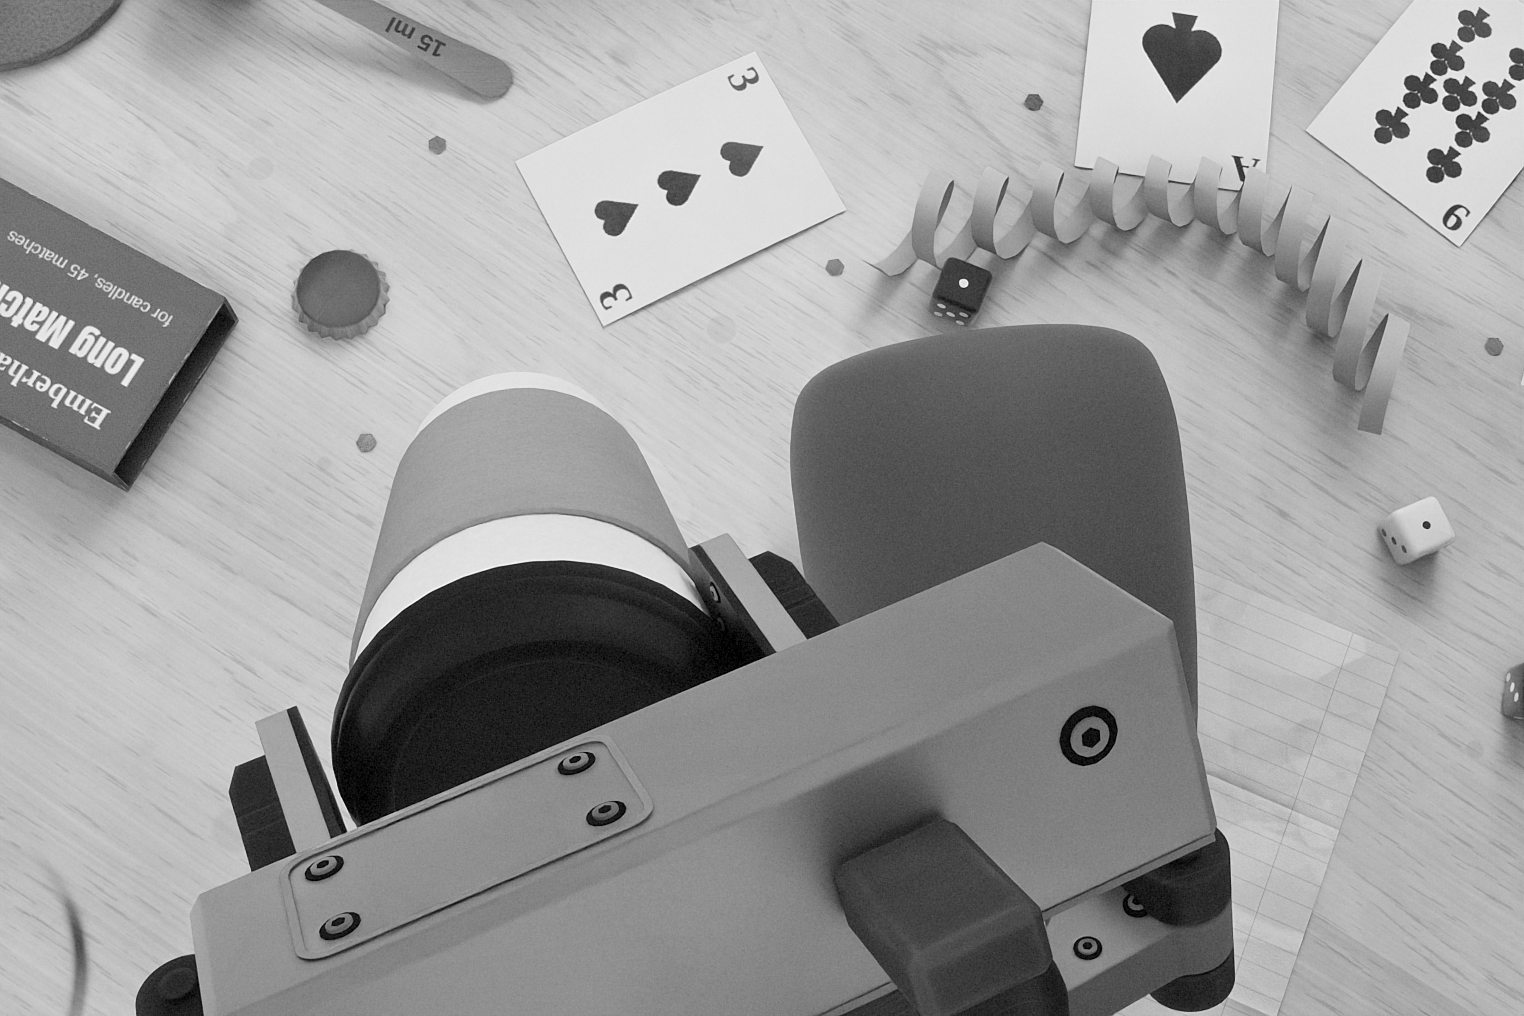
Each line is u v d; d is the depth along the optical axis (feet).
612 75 2.122
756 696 0.601
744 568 1.011
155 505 1.973
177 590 1.952
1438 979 1.921
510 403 1.175
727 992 0.561
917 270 2.083
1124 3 2.173
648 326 2.050
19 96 2.078
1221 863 0.799
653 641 0.960
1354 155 2.143
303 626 1.950
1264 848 1.942
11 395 1.923
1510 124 2.160
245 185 2.066
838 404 1.725
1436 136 2.151
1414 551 1.980
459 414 1.180
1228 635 1.996
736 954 0.559
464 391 1.231
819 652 0.617
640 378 2.035
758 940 0.560
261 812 0.946
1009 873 0.582
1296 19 2.185
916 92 2.136
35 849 1.880
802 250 2.082
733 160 2.099
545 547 0.994
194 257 2.043
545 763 0.599
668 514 1.129
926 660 0.592
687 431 2.023
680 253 2.068
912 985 0.513
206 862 1.886
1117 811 0.589
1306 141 2.147
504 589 0.958
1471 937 1.933
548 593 0.959
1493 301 2.110
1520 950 1.933
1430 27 2.186
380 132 2.090
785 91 2.128
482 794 0.592
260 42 2.109
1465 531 2.041
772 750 0.568
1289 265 2.043
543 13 2.136
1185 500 1.759
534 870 0.543
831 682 0.596
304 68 2.104
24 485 1.971
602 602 0.963
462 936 0.530
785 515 2.006
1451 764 1.977
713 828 0.546
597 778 0.581
